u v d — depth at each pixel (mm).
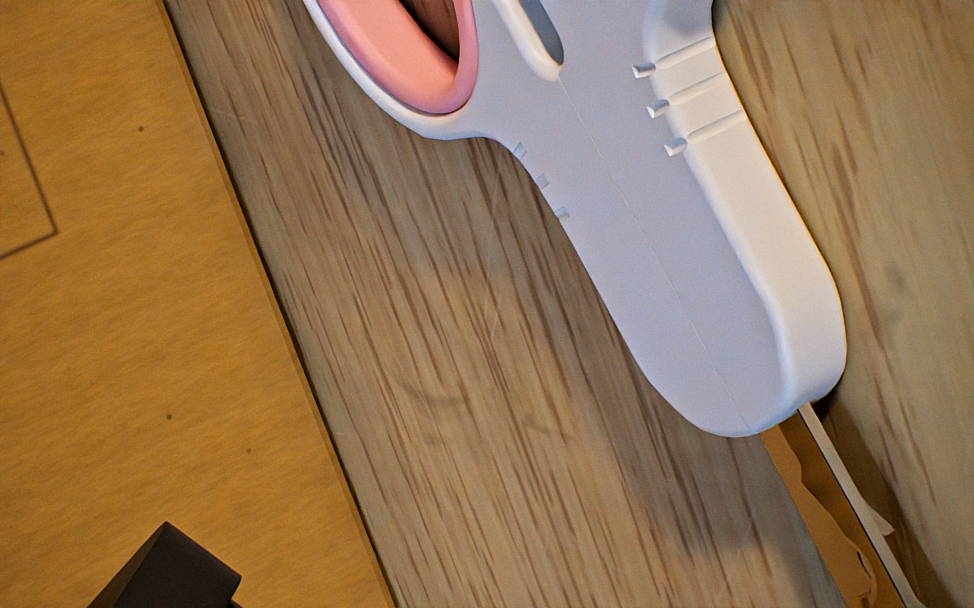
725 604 255
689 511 253
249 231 306
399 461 301
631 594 270
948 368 210
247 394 305
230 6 287
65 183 292
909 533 224
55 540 293
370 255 285
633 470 258
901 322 212
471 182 260
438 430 290
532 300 260
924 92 198
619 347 251
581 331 255
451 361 280
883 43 199
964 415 211
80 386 294
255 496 306
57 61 291
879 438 222
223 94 298
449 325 277
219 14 290
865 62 202
